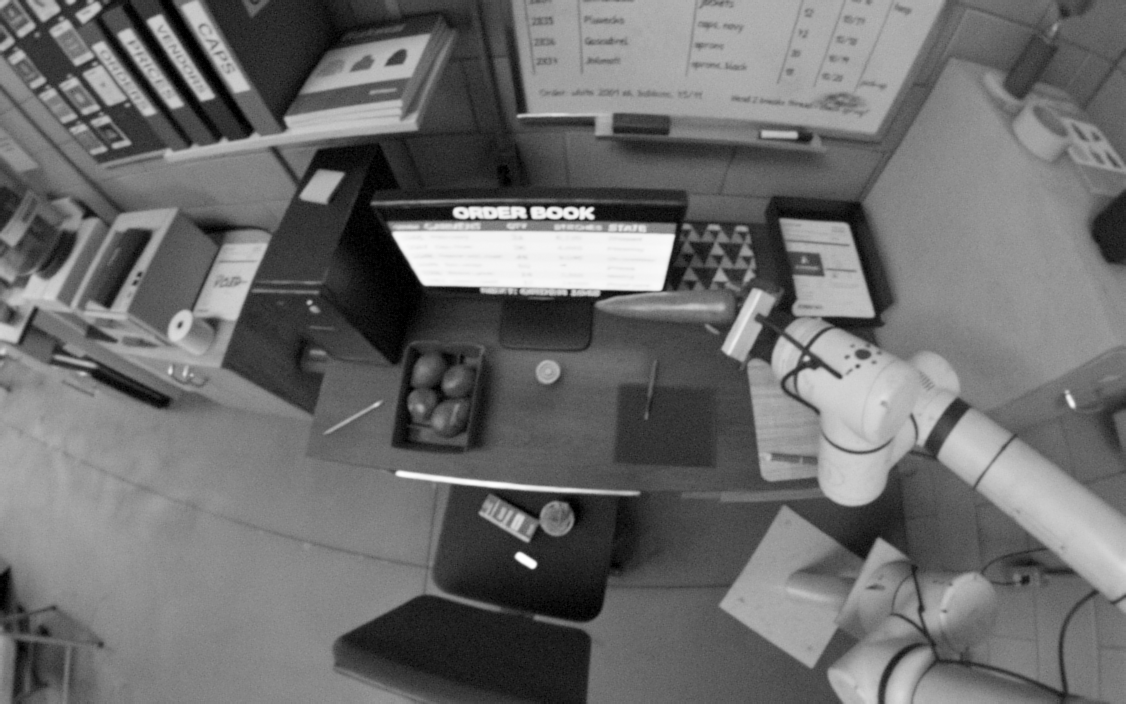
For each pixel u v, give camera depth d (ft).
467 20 2.506
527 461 3.000
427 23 2.347
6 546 4.255
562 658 2.249
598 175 3.684
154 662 3.780
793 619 4.117
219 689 3.735
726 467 2.895
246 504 5.041
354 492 5.153
